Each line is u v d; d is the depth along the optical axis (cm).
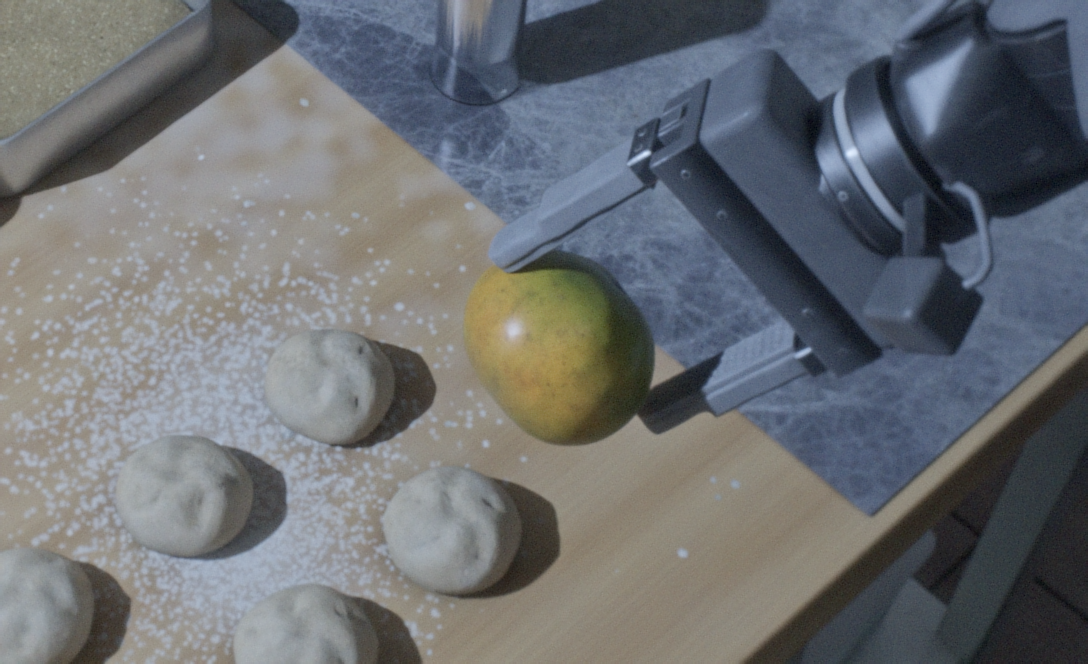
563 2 124.5
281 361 105.1
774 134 69.1
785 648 100.1
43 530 101.9
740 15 123.3
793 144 69.3
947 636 169.5
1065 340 107.3
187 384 107.2
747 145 69.6
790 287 72.3
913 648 170.1
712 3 124.1
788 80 71.5
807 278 71.9
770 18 123.1
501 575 98.3
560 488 102.6
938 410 104.7
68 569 97.8
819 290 72.1
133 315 110.3
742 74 71.4
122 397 106.9
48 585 96.5
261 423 105.6
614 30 122.8
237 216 114.6
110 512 102.4
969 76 66.2
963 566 199.5
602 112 118.6
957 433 103.8
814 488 102.2
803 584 98.7
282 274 111.8
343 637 94.3
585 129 117.8
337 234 113.5
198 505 99.4
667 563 99.7
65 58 118.9
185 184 116.2
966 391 105.4
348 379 103.4
